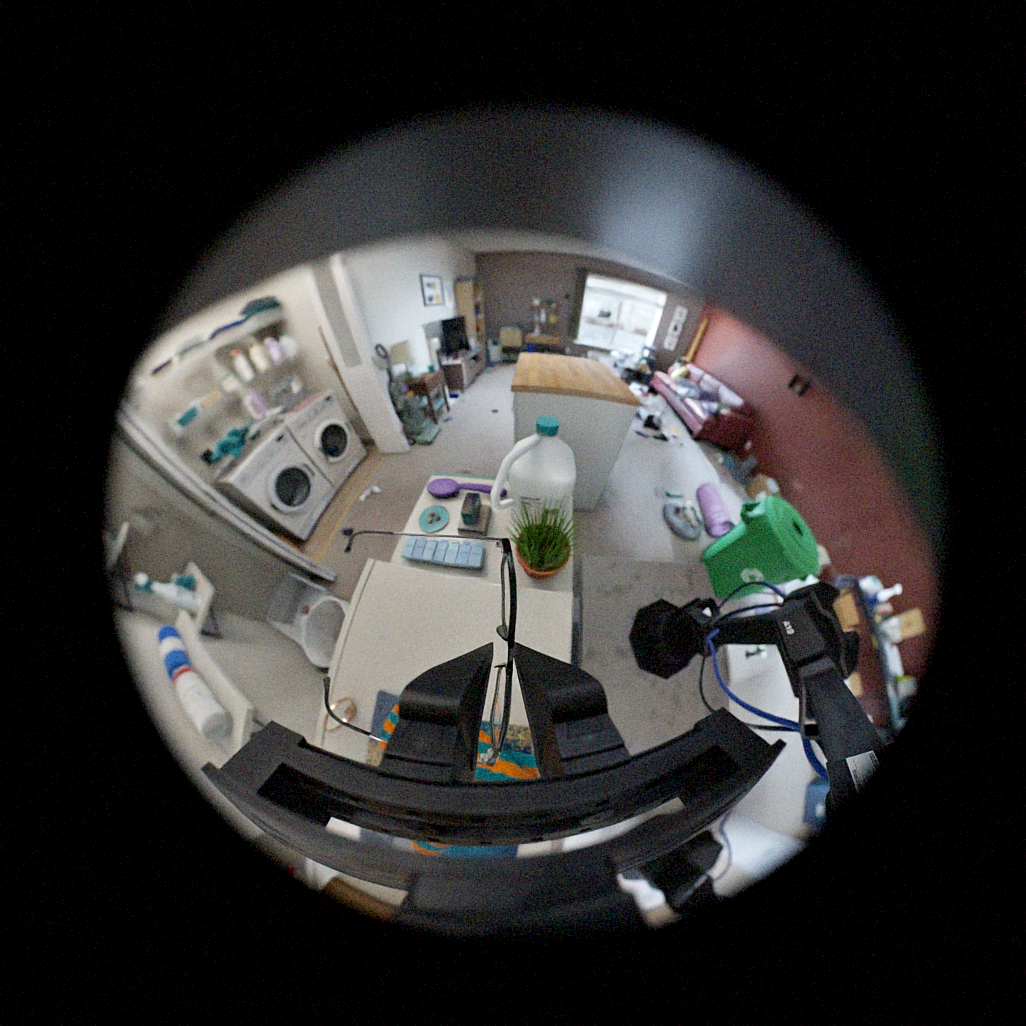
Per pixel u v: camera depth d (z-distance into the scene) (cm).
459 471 179.6
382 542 135.2
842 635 5.4
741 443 220.8
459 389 270.6
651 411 287.9
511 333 334.5
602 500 167.0
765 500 82.8
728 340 201.0
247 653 32.4
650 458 207.9
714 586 117.5
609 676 38.9
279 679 33.5
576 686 5.4
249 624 52.8
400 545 47.6
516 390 84.3
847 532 73.2
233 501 84.2
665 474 194.0
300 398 113.2
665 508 158.7
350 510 150.2
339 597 99.3
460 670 6.8
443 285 182.7
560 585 44.2
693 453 227.0
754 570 85.4
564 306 303.6
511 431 219.6
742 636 19.4
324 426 127.4
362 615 28.5
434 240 122.8
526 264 236.6
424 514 52.5
